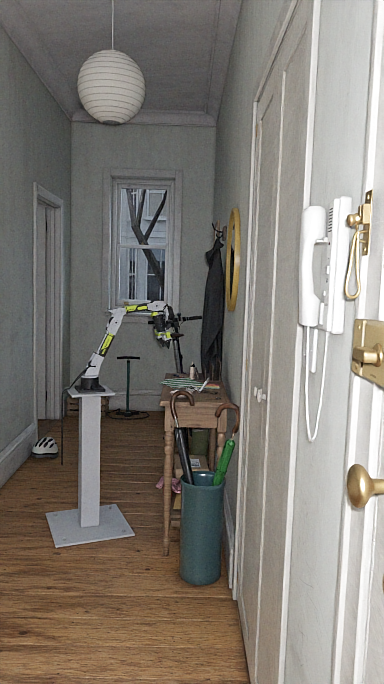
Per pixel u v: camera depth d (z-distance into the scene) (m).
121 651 2.033
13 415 3.856
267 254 1.780
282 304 1.523
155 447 4.515
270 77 1.830
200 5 3.277
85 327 5.674
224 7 3.258
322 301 0.952
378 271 0.714
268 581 1.622
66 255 5.405
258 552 1.786
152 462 4.144
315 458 1.058
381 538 0.702
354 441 0.774
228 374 3.152
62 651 2.023
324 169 1.054
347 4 0.929
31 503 3.329
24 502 3.341
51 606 2.297
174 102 5.084
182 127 5.462
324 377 0.969
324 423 0.999
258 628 1.778
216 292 3.681
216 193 5.103
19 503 3.324
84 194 5.521
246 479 2.223
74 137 5.456
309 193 1.160
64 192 5.238
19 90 3.777
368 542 0.737
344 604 0.801
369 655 0.733
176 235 5.566
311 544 1.070
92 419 2.950
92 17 3.472
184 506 2.485
